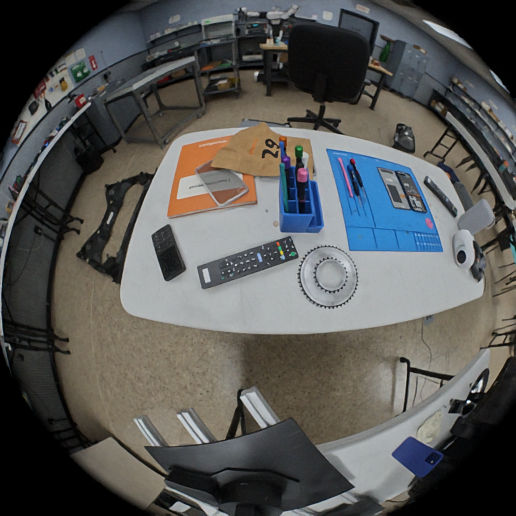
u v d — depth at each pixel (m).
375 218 0.380
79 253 0.895
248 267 0.315
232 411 0.692
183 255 0.343
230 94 1.806
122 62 0.942
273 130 0.492
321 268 0.339
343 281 0.315
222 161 0.398
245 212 0.379
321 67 0.668
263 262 0.321
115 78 1.063
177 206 0.371
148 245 0.350
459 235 0.325
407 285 0.327
